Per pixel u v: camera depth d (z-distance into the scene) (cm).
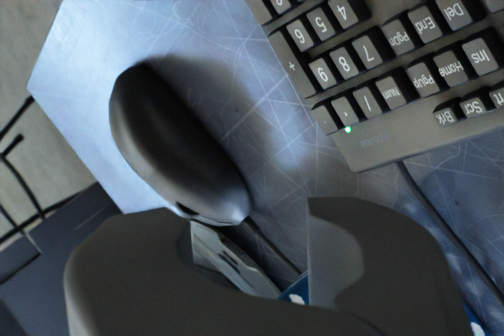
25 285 161.4
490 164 48.5
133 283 22.4
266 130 61.4
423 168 52.4
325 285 26.4
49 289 162.4
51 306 161.8
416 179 53.4
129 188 81.4
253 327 20.6
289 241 67.2
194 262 78.0
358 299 21.4
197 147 66.0
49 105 83.8
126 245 24.7
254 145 63.4
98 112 77.5
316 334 20.2
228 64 60.3
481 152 48.5
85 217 167.3
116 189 83.4
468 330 20.1
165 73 66.5
